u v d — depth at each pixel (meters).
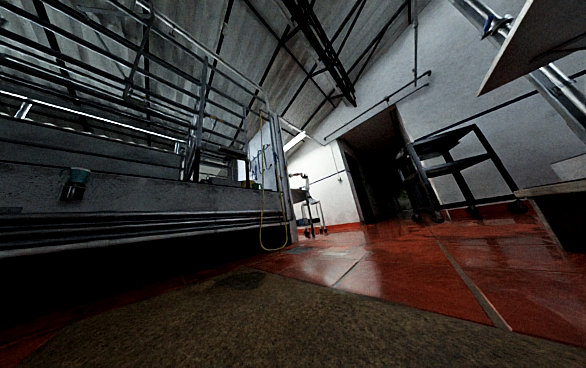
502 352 0.169
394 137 4.078
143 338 0.298
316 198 3.575
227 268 0.859
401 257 0.587
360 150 4.622
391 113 2.914
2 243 0.492
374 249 0.794
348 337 0.233
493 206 1.556
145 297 0.541
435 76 2.029
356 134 3.674
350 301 0.337
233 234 1.155
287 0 1.379
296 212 4.078
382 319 0.261
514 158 1.475
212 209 1.148
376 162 5.926
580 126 0.543
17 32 1.236
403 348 0.198
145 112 1.086
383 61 2.609
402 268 0.475
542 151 1.352
